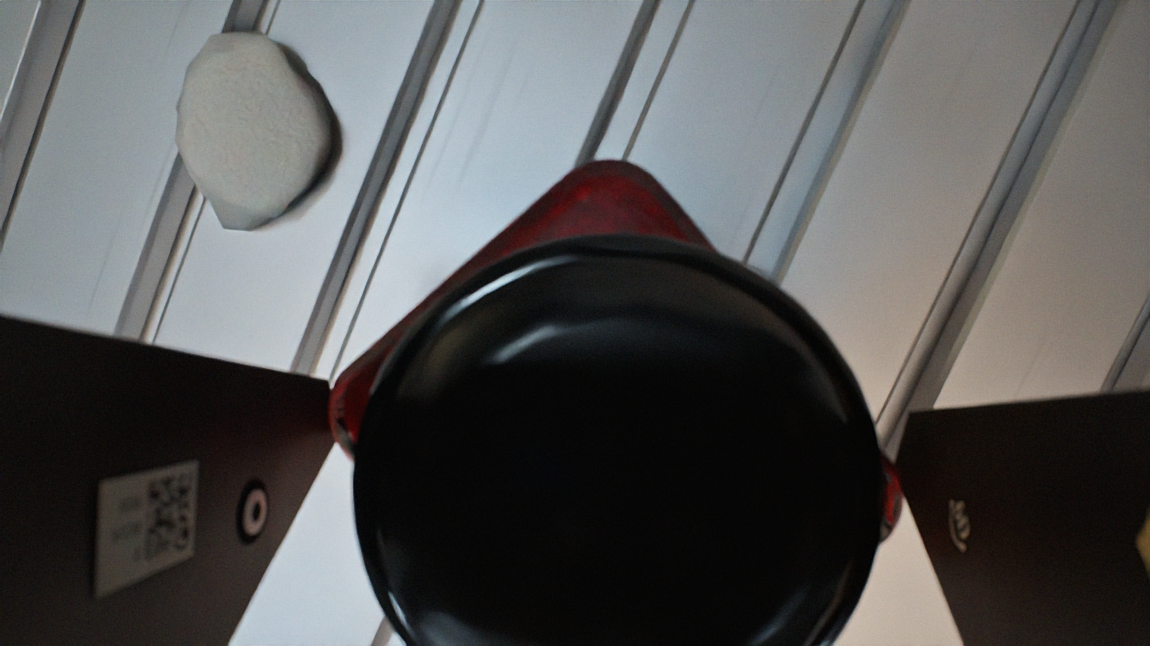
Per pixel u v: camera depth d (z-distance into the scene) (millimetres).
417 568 98
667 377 94
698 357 94
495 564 98
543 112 188
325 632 204
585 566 97
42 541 62
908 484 116
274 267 195
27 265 198
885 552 194
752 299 94
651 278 93
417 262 193
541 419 96
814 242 187
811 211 188
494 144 189
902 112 183
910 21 181
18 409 59
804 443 94
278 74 178
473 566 98
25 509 60
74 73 193
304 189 183
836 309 189
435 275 193
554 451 96
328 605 204
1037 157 188
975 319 187
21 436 60
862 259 187
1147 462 63
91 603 69
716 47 184
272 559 106
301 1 188
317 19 188
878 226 186
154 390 77
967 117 183
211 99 176
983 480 92
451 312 97
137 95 192
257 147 178
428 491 97
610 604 98
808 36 183
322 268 194
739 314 93
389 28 188
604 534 96
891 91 183
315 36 189
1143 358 191
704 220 188
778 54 183
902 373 191
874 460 96
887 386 190
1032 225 184
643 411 95
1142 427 64
